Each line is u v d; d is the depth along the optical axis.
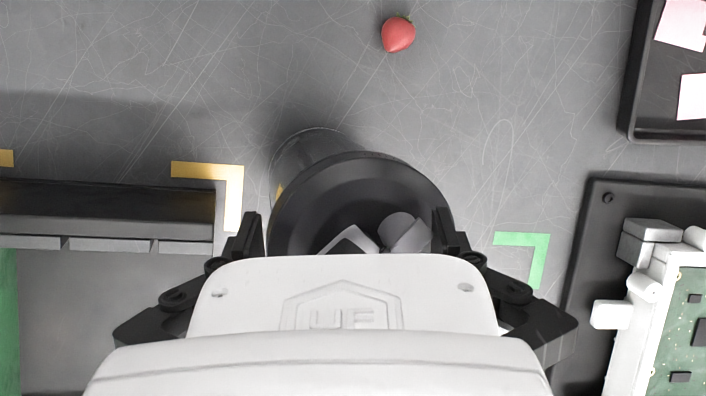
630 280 0.500
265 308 0.191
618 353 0.532
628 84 0.483
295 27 0.428
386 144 0.466
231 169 0.446
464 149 0.480
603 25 0.475
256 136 0.444
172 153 0.435
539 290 0.532
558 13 0.465
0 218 0.342
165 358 0.081
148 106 0.422
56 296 0.436
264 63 0.430
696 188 0.523
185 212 0.383
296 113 0.445
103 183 0.426
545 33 0.467
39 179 0.418
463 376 0.077
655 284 0.482
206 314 0.192
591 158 0.506
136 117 0.423
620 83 0.492
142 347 0.085
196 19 0.413
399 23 0.421
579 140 0.499
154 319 0.224
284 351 0.080
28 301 0.433
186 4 0.409
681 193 0.520
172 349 0.083
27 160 0.416
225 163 0.444
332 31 0.434
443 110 0.468
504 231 0.509
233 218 0.457
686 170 0.529
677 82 0.498
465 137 0.478
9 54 0.396
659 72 0.492
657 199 0.517
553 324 0.216
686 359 0.538
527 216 0.509
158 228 0.362
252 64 0.429
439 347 0.081
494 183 0.494
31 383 0.450
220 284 0.206
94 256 0.434
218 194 0.450
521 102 0.479
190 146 0.436
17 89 0.402
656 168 0.522
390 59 0.448
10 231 0.345
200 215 0.381
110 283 0.442
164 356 0.082
